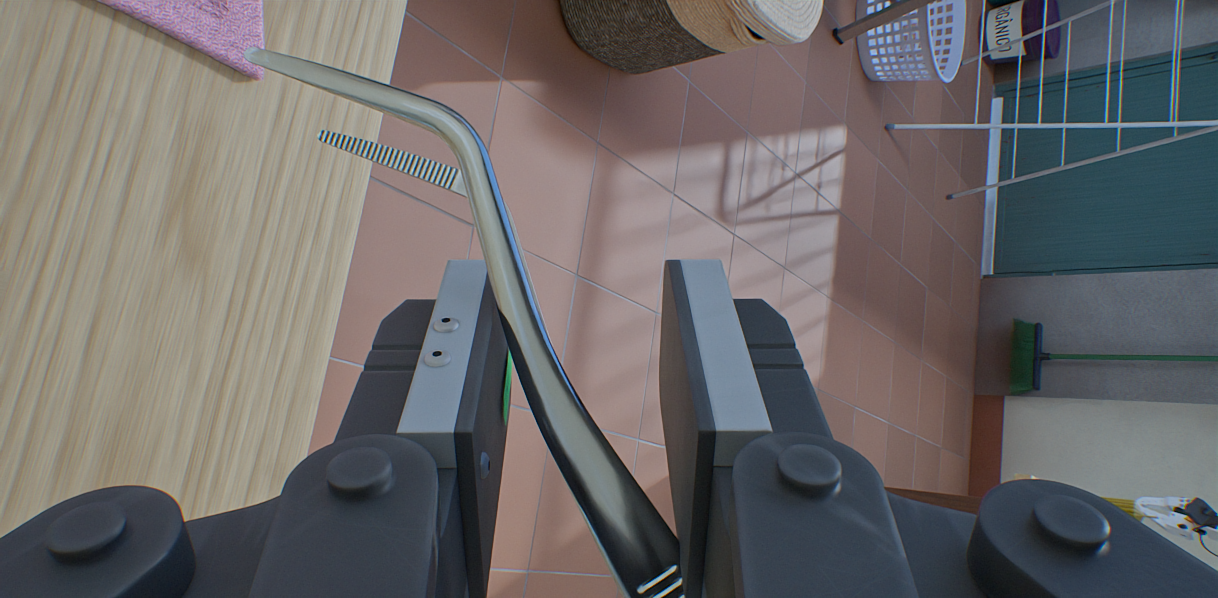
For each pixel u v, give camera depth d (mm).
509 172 1670
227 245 346
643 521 93
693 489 81
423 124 98
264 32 360
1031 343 3825
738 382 84
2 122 289
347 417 85
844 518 67
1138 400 3587
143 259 321
